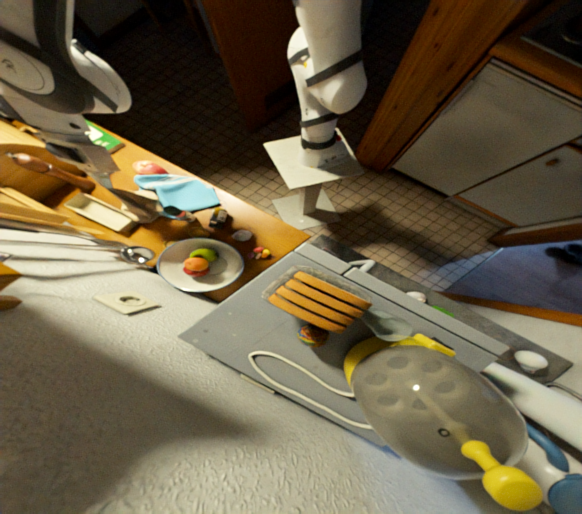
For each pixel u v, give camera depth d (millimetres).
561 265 1449
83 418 174
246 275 591
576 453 422
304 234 596
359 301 188
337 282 293
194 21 1304
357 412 285
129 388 218
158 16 1494
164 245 569
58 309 274
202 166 1484
